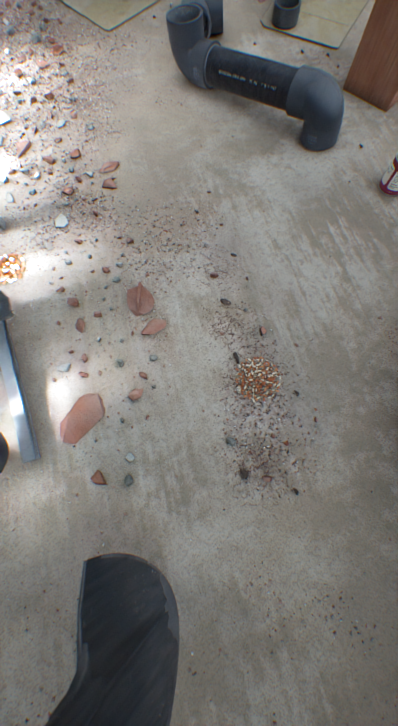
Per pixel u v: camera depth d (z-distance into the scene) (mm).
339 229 1013
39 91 1232
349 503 745
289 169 1100
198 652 653
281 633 663
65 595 686
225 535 723
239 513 738
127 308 918
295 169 1100
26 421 773
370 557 708
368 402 825
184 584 692
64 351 874
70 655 653
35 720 622
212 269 962
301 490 755
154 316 907
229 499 748
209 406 823
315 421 806
